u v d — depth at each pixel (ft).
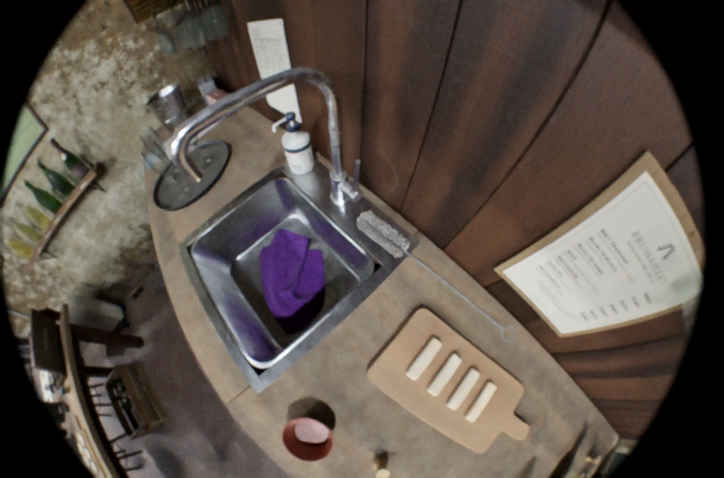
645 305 0.305
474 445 0.773
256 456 2.515
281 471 2.388
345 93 1.166
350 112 1.268
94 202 2.236
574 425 0.667
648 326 0.294
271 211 2.069
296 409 0.989
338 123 1.048
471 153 0.834
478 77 0.567
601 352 0.607
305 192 1.743
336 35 0.847
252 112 2.485
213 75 2.894
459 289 1.352
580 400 0.772
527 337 1.140
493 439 0.770
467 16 0.411
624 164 0.292
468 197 1.017
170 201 1.739
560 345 0.933
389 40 0.700
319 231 2.056
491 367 1.027
